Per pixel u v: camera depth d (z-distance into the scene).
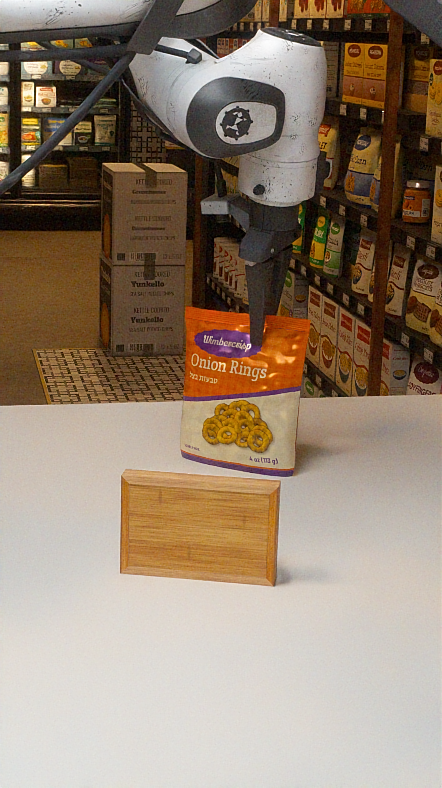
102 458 1.682
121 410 1.896
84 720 1.046
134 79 1.510
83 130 9.904
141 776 0.970
